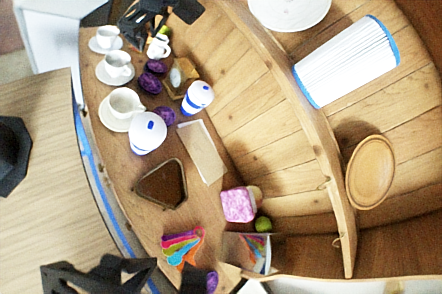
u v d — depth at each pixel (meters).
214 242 0.446
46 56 0.491
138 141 0.304
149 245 0.339
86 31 0.391
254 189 0.492
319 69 0.213
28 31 0.293
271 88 0.403
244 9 0.302
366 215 0.286
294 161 0.426
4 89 0.155
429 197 0.127
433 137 0.113
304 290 0.565
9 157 0.143
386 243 0.189
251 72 0.427
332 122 0.315
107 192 0.990
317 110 0.283
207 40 0.488
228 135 0.581
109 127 0.364
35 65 0.548
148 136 0.312
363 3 0.135
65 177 0.252
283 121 0.413
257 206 0.476
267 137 0.468
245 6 0.310
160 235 0.366
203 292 0.073
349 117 0.279
